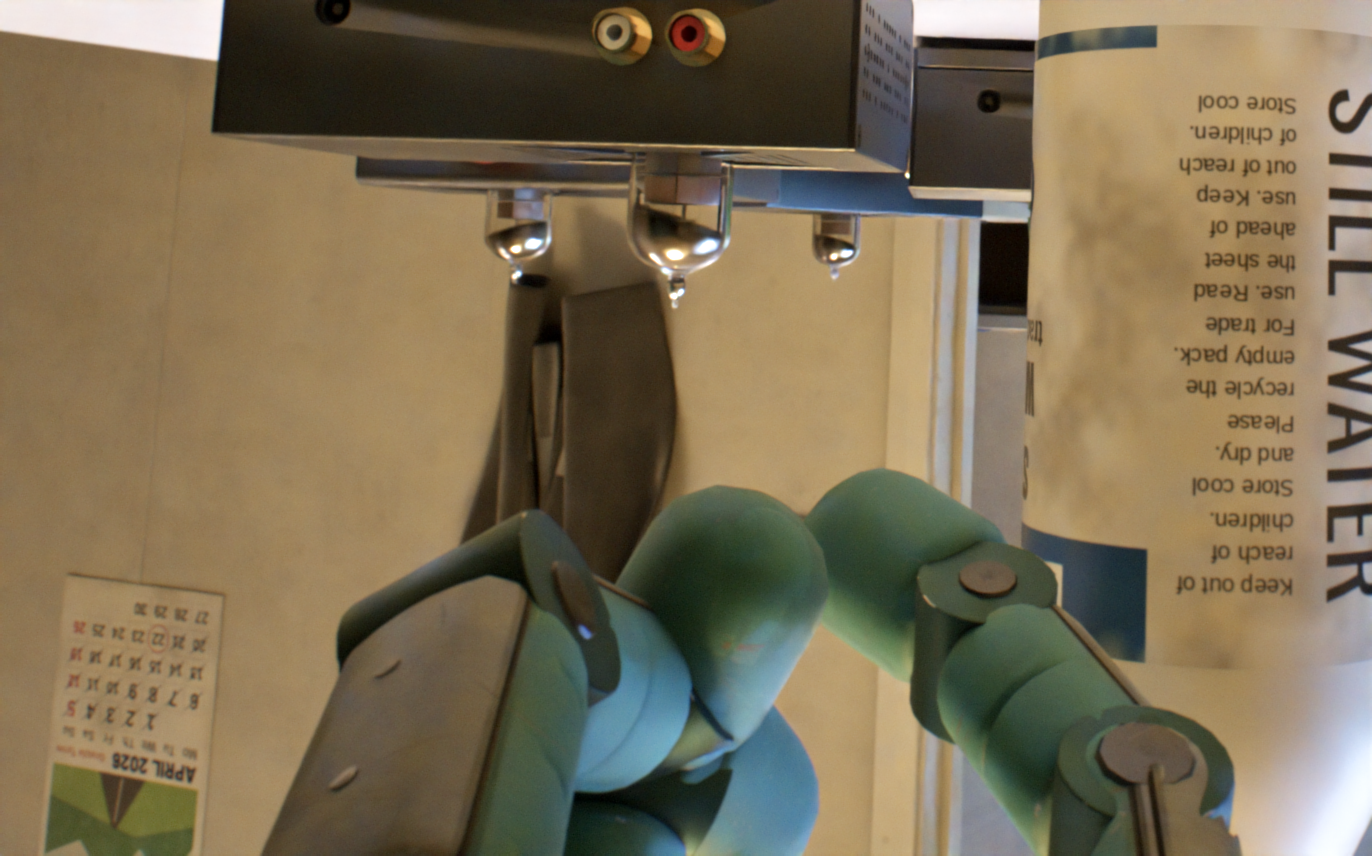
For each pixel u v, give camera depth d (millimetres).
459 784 128
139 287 2588
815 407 2128
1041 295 318
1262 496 292
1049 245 316
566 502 2126
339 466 2398
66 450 2601
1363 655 297
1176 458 294
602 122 342
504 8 346
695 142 341
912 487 229
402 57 346
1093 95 311
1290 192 300
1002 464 7306
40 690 2556
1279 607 290
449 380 2346
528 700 144
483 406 2319
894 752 2010
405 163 595
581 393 2138
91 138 2669
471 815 126
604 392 2154
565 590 164
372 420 2387
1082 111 312
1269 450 294
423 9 347
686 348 2210
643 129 342
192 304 2543
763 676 193
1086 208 309
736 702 192
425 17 347
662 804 191
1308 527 294
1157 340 298
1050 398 311
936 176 507
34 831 2523
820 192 766
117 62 2669
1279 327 296
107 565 2538
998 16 468
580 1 346
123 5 497
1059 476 306
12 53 2762
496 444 2277
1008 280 4750
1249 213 298
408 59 346
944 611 208
